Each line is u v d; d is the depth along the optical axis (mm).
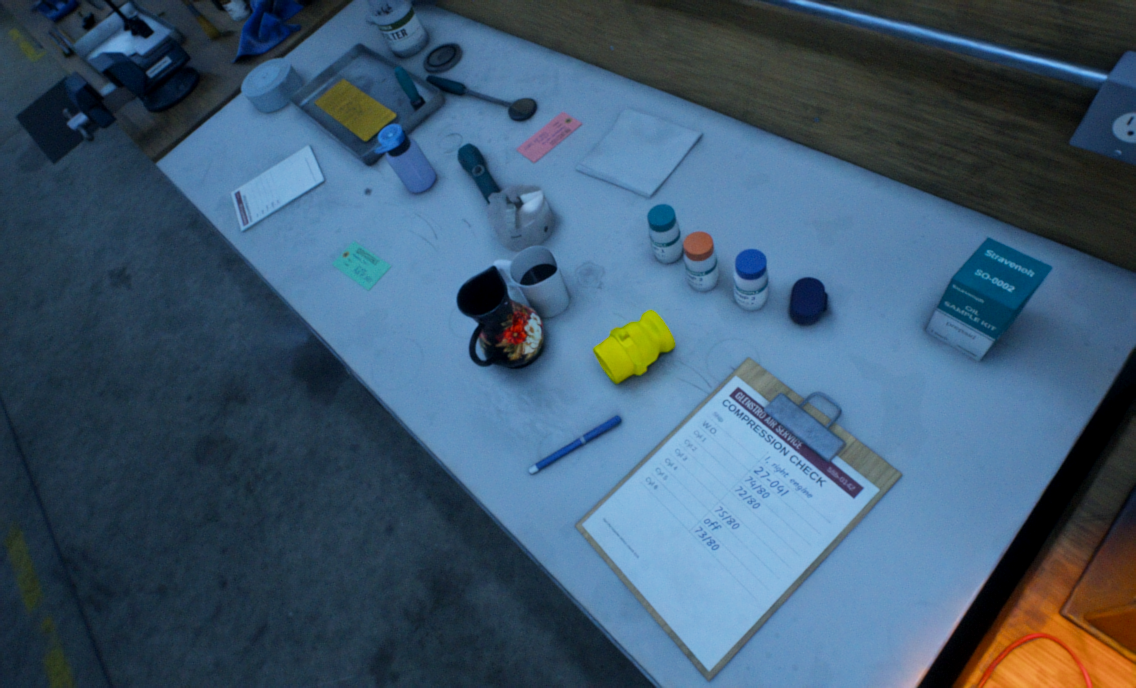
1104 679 545
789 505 687
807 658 615
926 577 622
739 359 796
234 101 1484
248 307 2479
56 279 2959
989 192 769
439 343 943
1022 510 627
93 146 3528
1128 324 687
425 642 1633
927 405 704
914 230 818
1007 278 629
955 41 627
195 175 1368
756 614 643
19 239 3242
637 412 799
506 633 1588
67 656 1907
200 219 2875
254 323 2423
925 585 619
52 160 3578
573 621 1559
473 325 942
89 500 2202
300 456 2044
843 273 816
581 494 765
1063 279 732
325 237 1140
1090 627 557
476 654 1583
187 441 2214
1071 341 695
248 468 2078
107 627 1920
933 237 806
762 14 808
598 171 1020
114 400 2425
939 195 828
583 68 1179
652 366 825
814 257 840
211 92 1539
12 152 3789
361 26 1495
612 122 1082
